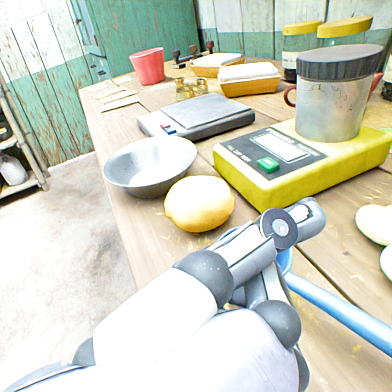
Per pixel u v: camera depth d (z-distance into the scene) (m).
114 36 1.034
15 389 0.055
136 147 0.363
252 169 0.237
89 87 1.021
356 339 0.139
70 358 0.981
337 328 0.147
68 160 2.415
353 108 0.213
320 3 0.543
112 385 0.051
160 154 0.360
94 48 1.229
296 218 0.082
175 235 0.256
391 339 0.107
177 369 0.052
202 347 0.055
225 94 0.513
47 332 1.103
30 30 1.800
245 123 0.394
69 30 1.826
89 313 1.138
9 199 2.244
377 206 0.193
